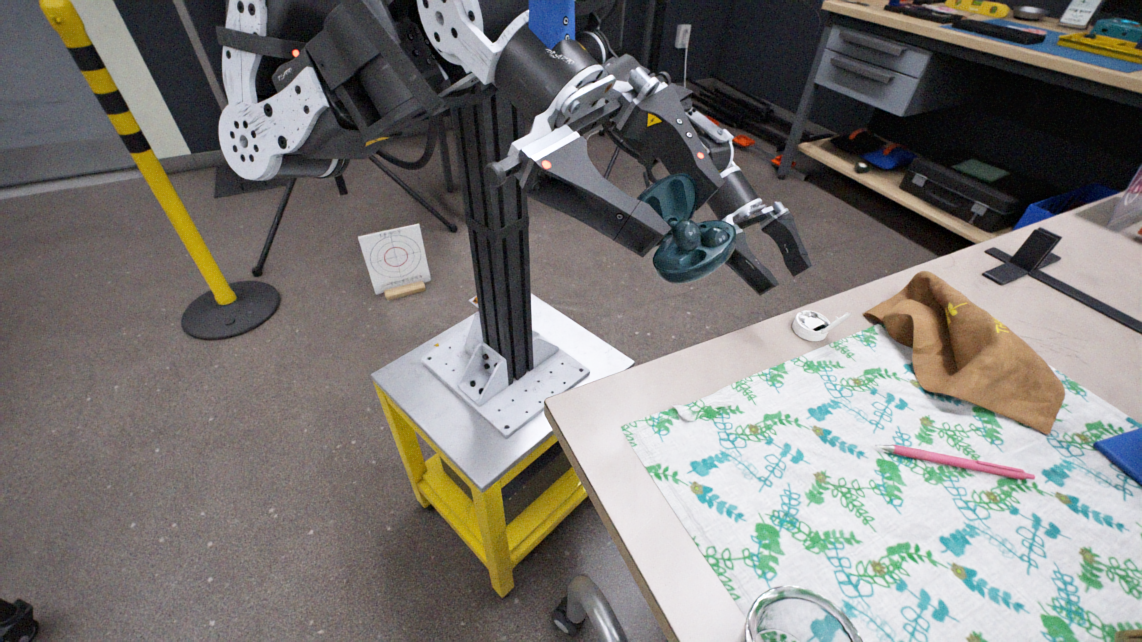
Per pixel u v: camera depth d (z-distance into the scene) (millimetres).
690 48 3257
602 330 1681
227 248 1990
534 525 1028
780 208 657
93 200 2243
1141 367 598
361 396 1456
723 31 3284
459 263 1945
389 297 1769
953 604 399
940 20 1748
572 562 1122
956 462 485
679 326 1703
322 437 1351
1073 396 562
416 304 1761
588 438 510
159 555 1116
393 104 354
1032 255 720
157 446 1321
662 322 1716
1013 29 1623
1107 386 575
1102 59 1444
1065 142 1931
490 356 843
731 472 483
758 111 3068
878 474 484
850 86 2053
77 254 1941
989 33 1619
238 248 1991
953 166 1983
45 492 1220
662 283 1876
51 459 1287
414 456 1054
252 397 1446
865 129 2355
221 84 2322
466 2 299
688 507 455
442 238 2071
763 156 2694
